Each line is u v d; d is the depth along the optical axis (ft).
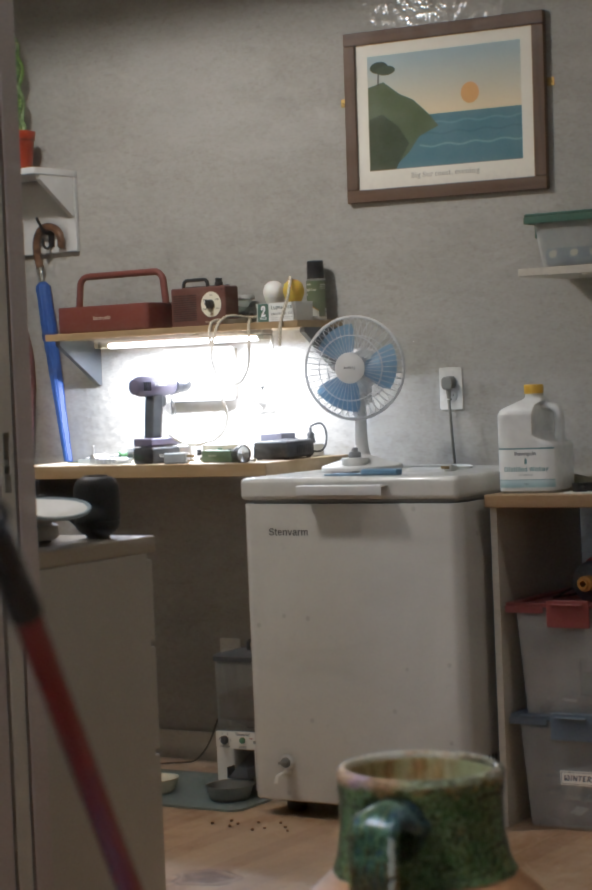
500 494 16.181
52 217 20.468
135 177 19.985
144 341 19.276
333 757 16.840
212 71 19.451
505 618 16.403
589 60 17.429
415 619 16.371
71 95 20.346
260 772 17.230
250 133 19.261
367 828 8.121
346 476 16.711
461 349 18.206
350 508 16.637
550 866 15.024
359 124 18.600
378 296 18.623
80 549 12.660
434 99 18.186
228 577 19.641
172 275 19.811
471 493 16.301
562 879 14.627
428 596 16.299
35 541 11.790
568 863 15.092
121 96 20.025
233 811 17.416
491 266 18.010
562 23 17.542
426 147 18.251
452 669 16.217
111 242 20.176
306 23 18.881
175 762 19.745
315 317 18.718
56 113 20.456
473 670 16.268
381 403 18.662
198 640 19.862
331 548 16.751
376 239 18.605
